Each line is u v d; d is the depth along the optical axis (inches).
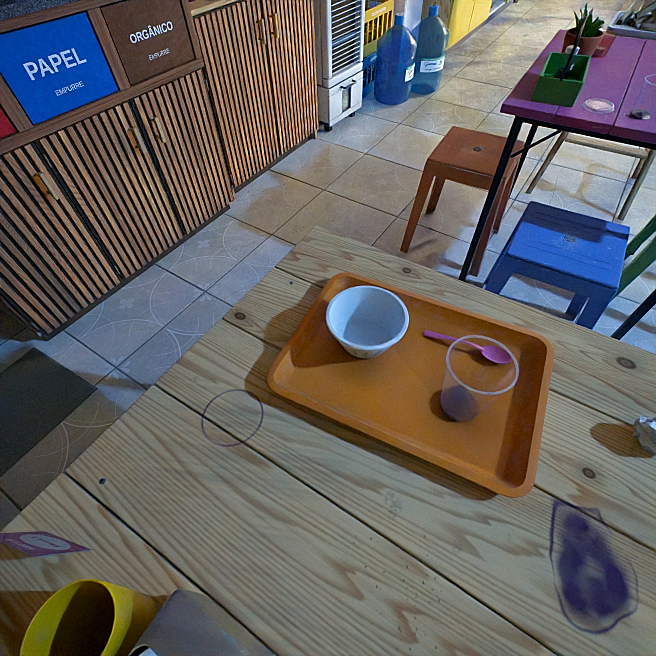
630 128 38.57
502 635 14.64
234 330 23.68
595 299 43.61
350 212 79.68
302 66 82.24
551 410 20.16
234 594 15.49
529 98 43.20
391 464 18.52
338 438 19.35
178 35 54.89
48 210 50.21
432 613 15.04
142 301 65.12
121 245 61.32
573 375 21.43
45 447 49.76
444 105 109.72
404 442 18.30
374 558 16.16
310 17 78.79
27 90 43.62
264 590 15.55
